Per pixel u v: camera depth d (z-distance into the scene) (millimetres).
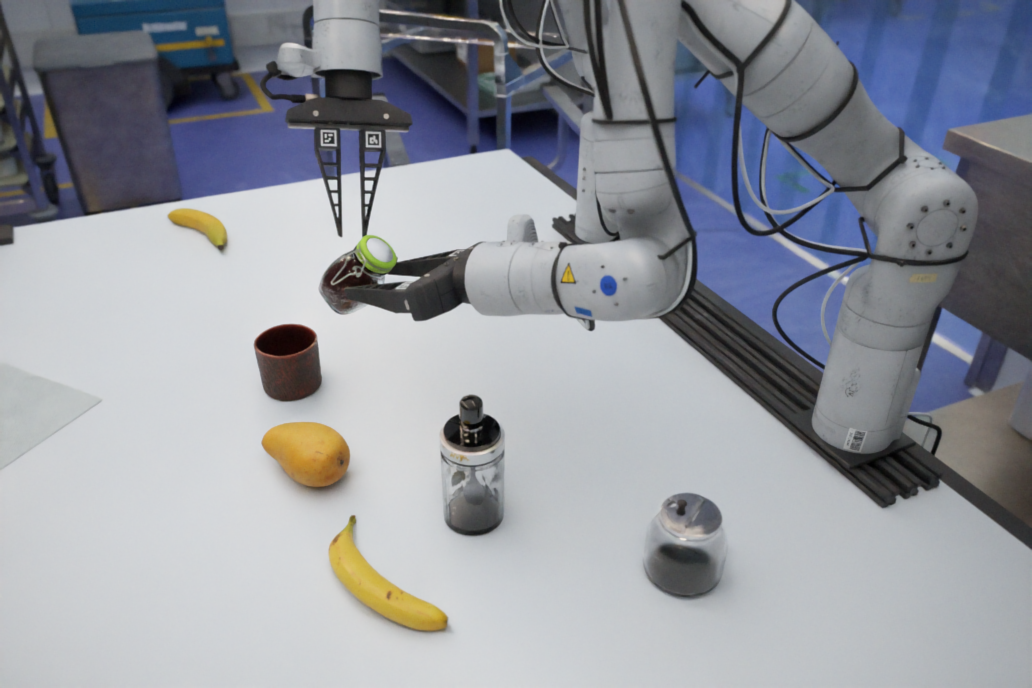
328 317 1262
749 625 809
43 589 834
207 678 754
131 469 980
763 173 860
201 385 1117
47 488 952
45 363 1154
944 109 4549
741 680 759
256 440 1026
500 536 900
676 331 1234
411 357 1177
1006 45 5703
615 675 762
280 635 793
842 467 986
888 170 842
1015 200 1490
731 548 890
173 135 4067
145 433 1034
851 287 906
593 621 811
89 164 3047
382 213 1567
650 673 764
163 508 928
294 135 4089
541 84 2796
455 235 1495
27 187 2864
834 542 899
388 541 892
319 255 1426
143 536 894
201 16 4192
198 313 1266
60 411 1065
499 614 816
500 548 886
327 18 900
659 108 703
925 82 4962
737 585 849
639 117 700
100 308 1275
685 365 1170
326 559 871
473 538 897
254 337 1214
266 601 825
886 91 4805
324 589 838
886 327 888
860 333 908
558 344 1209
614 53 690
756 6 738
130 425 1046
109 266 1384
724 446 1028
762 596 838
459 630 800
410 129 4180
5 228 1468
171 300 1297
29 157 2818
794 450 1023
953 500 955
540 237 1493
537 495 953
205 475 973
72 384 1115
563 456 1009
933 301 872
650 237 760
